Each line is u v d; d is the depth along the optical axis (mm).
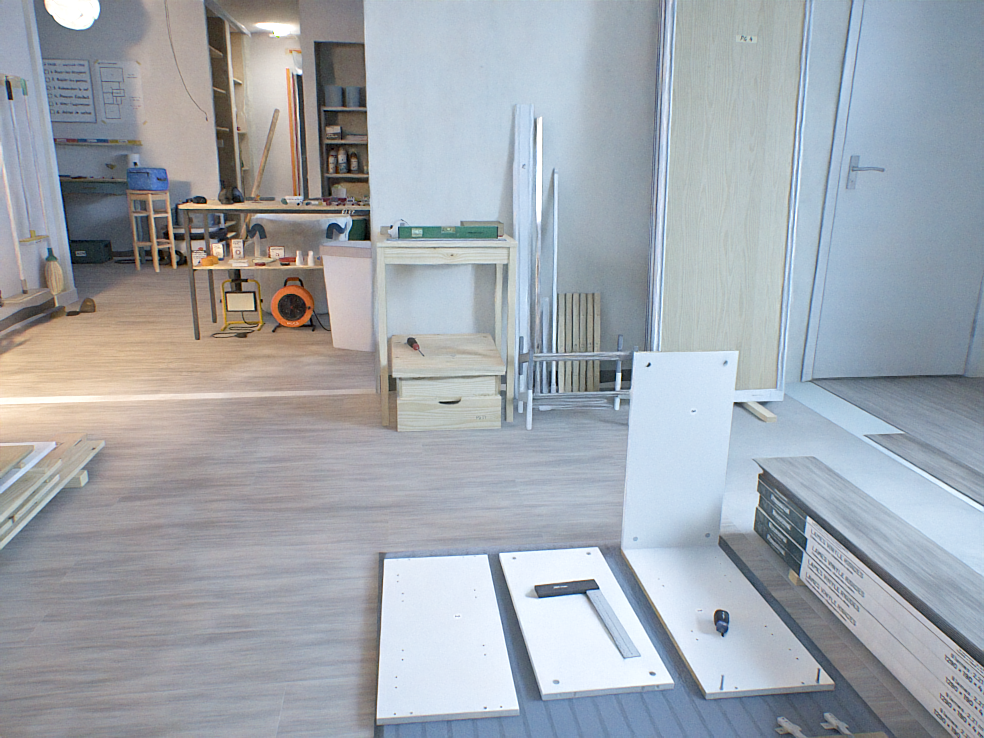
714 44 3077
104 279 6494
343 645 1718
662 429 2021
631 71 3266
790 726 1460
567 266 3467
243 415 3202
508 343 3074
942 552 1704
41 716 1496
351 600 1890
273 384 3634
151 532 2215
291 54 9583
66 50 7145
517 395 3463
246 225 4949
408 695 1532
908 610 1545
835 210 3558
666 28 3052
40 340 4407
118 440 2911
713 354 1981
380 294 2953
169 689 1573
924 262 3689
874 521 1844
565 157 3331
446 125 3231
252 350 4249
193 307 4415
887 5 3330
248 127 9761
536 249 3338
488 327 3499
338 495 2466
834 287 3665
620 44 3230
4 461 2245
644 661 1644
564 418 3216
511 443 2929
